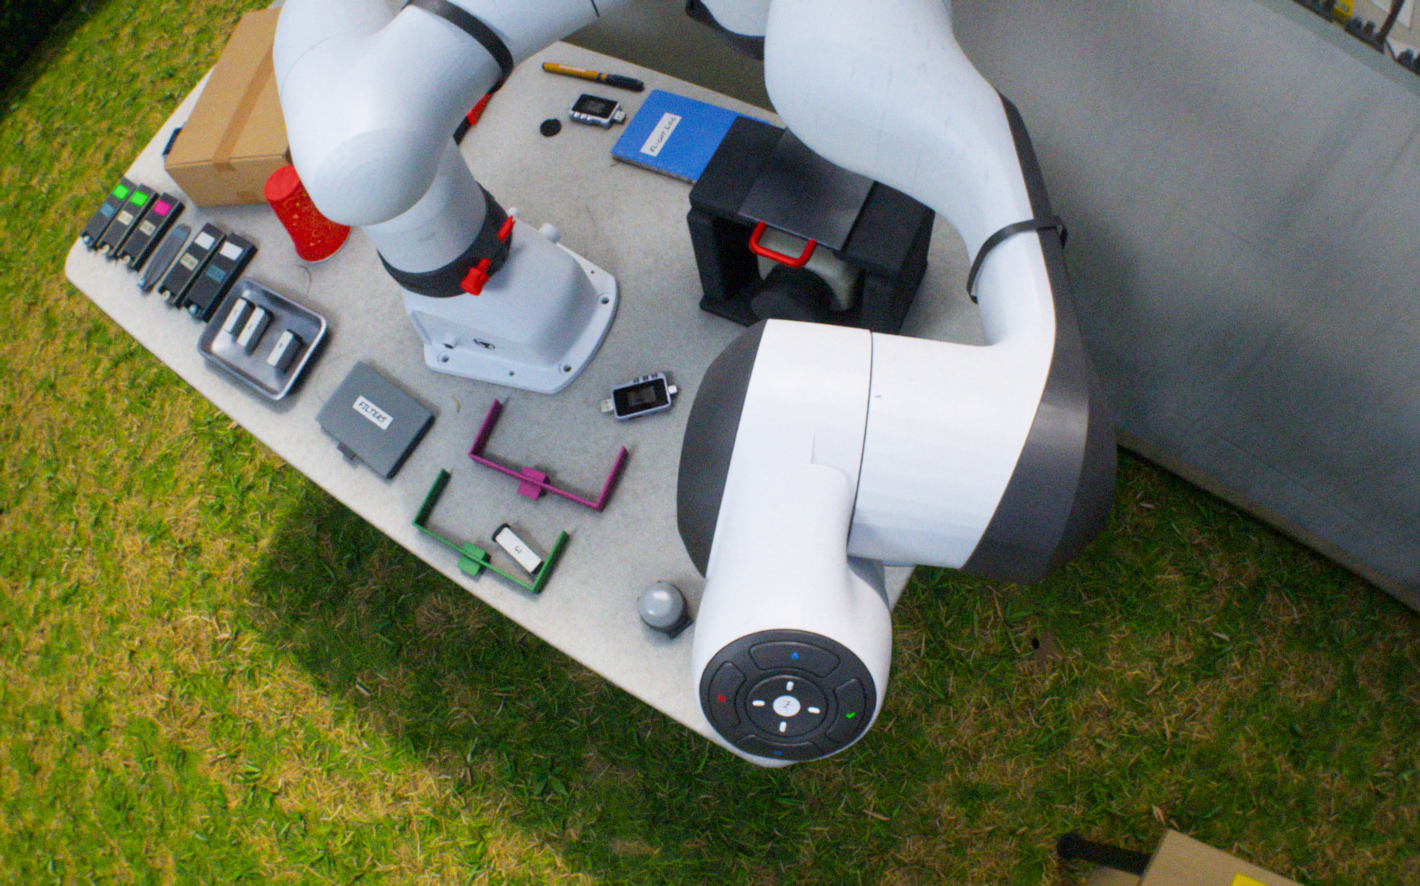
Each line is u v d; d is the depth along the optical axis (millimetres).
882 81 423
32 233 2108
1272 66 694
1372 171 707
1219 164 850
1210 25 703
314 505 1666
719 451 353
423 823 1417
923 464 337
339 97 544
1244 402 1181
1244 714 1334
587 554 811
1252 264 943
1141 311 1162
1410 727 1257
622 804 1407
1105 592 1453
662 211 942
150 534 1681
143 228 1017
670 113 979
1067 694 1396
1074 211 1072
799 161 739
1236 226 909
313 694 1521
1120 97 860
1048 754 1362
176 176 967
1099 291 1183
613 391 857
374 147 544
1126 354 1272
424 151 574
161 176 1074
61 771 1486
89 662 1580
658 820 1391
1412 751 1238
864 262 709
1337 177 747
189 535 1651
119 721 1525
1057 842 1302
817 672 324
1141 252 1060
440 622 1555
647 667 768
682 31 1178
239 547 1648
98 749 1503
